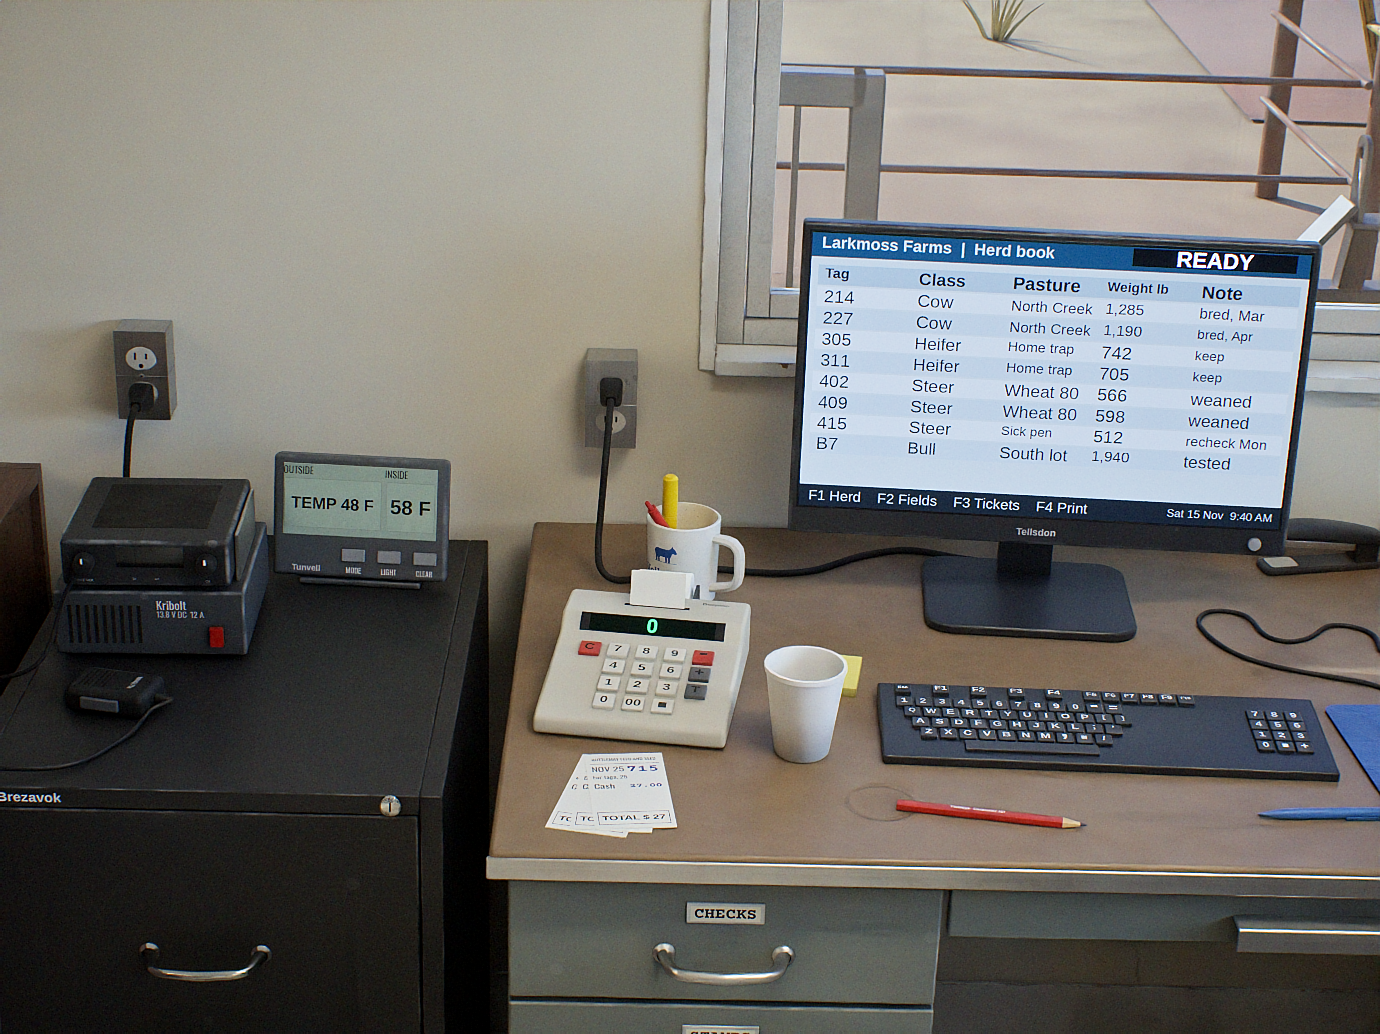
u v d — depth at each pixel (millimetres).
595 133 2636
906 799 2197
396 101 2619
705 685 2319
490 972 3063
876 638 2516
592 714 2283
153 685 2380
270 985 2326
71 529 2450
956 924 2144
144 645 2480
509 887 2125
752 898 2132
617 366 2694
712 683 2329
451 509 2813
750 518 2821
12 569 2688
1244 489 2513
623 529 2769
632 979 2164
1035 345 2475
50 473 2789
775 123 2668
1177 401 2486
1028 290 2457
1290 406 2481
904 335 2480
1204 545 2537
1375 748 2312
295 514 2662
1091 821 2170
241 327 2721
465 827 2557
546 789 2193
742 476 2800
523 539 2829
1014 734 2289
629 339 2731
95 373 2741
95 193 2657
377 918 2297
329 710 2399
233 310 2713
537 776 2215
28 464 2752
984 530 2546
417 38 2592
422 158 2645
